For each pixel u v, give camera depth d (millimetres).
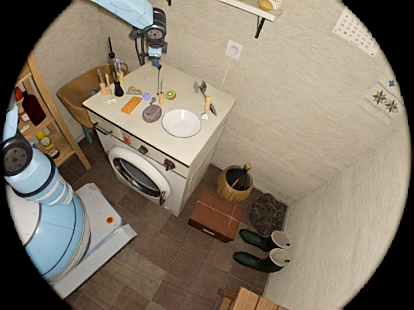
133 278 1114
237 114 1221
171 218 1396
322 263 866
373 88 716
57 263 614
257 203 1490
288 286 1013
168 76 1021
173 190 1024
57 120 979
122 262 1153
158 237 1298
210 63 1050
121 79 877
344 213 916
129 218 1329
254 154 1413
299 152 1197
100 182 1435
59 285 867
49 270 584
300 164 1264
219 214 1284
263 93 1030
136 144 820
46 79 1045
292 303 885
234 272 1261
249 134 1295
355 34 619
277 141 1222
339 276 708
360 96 773
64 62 1106
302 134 1092
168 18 958
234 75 1035
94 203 1139
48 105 878
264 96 1040
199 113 895
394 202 621
